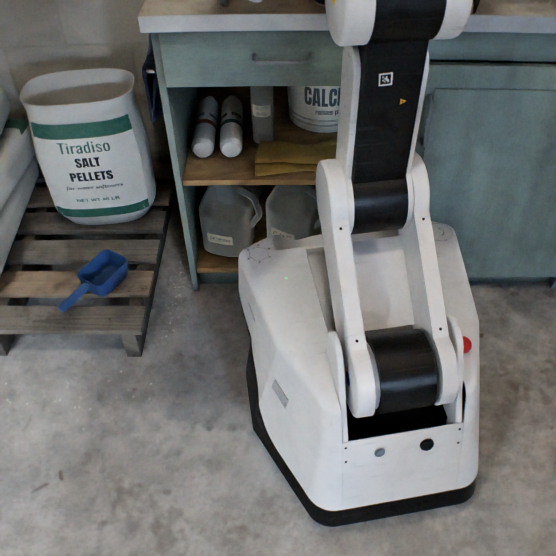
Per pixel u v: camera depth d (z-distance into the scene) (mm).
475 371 1237
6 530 1383
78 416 1596
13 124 1902
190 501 1436
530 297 1872
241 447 1533
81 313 1688
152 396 1639
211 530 1387
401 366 1145
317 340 1291
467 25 1257
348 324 1167
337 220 1185
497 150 1499
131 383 1668
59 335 1784
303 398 1245
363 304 1280
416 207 1197
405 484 1295
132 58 1916
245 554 1349
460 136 1472
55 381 1673
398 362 1148
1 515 1408
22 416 1596
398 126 1089
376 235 1597
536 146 1489
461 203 1622
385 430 1282
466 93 1388
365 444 1221
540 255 1758
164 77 1368
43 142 1703
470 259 1771
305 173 1626
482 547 1351
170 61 1339
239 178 1613
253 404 1505
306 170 1633
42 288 1755
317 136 1746
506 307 1845
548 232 1694
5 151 1809
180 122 1583
